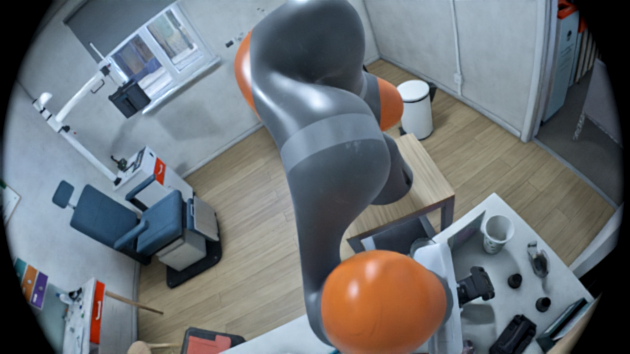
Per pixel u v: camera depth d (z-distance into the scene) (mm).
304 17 324
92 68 2029
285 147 307
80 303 1332
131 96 1851
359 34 358
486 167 1672
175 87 2469
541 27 1002
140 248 1770
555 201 1286
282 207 2227
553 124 1597
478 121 1948
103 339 1544
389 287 212
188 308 1913
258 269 1917
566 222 1176
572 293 438
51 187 1794
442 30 1850
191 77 2461
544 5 898
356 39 361
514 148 1652
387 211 934
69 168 2131
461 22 1598
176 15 2116
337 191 275
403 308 204
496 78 1607
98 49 1899
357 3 2655
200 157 3165
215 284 1975
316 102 294
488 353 466
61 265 1549
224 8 2243
